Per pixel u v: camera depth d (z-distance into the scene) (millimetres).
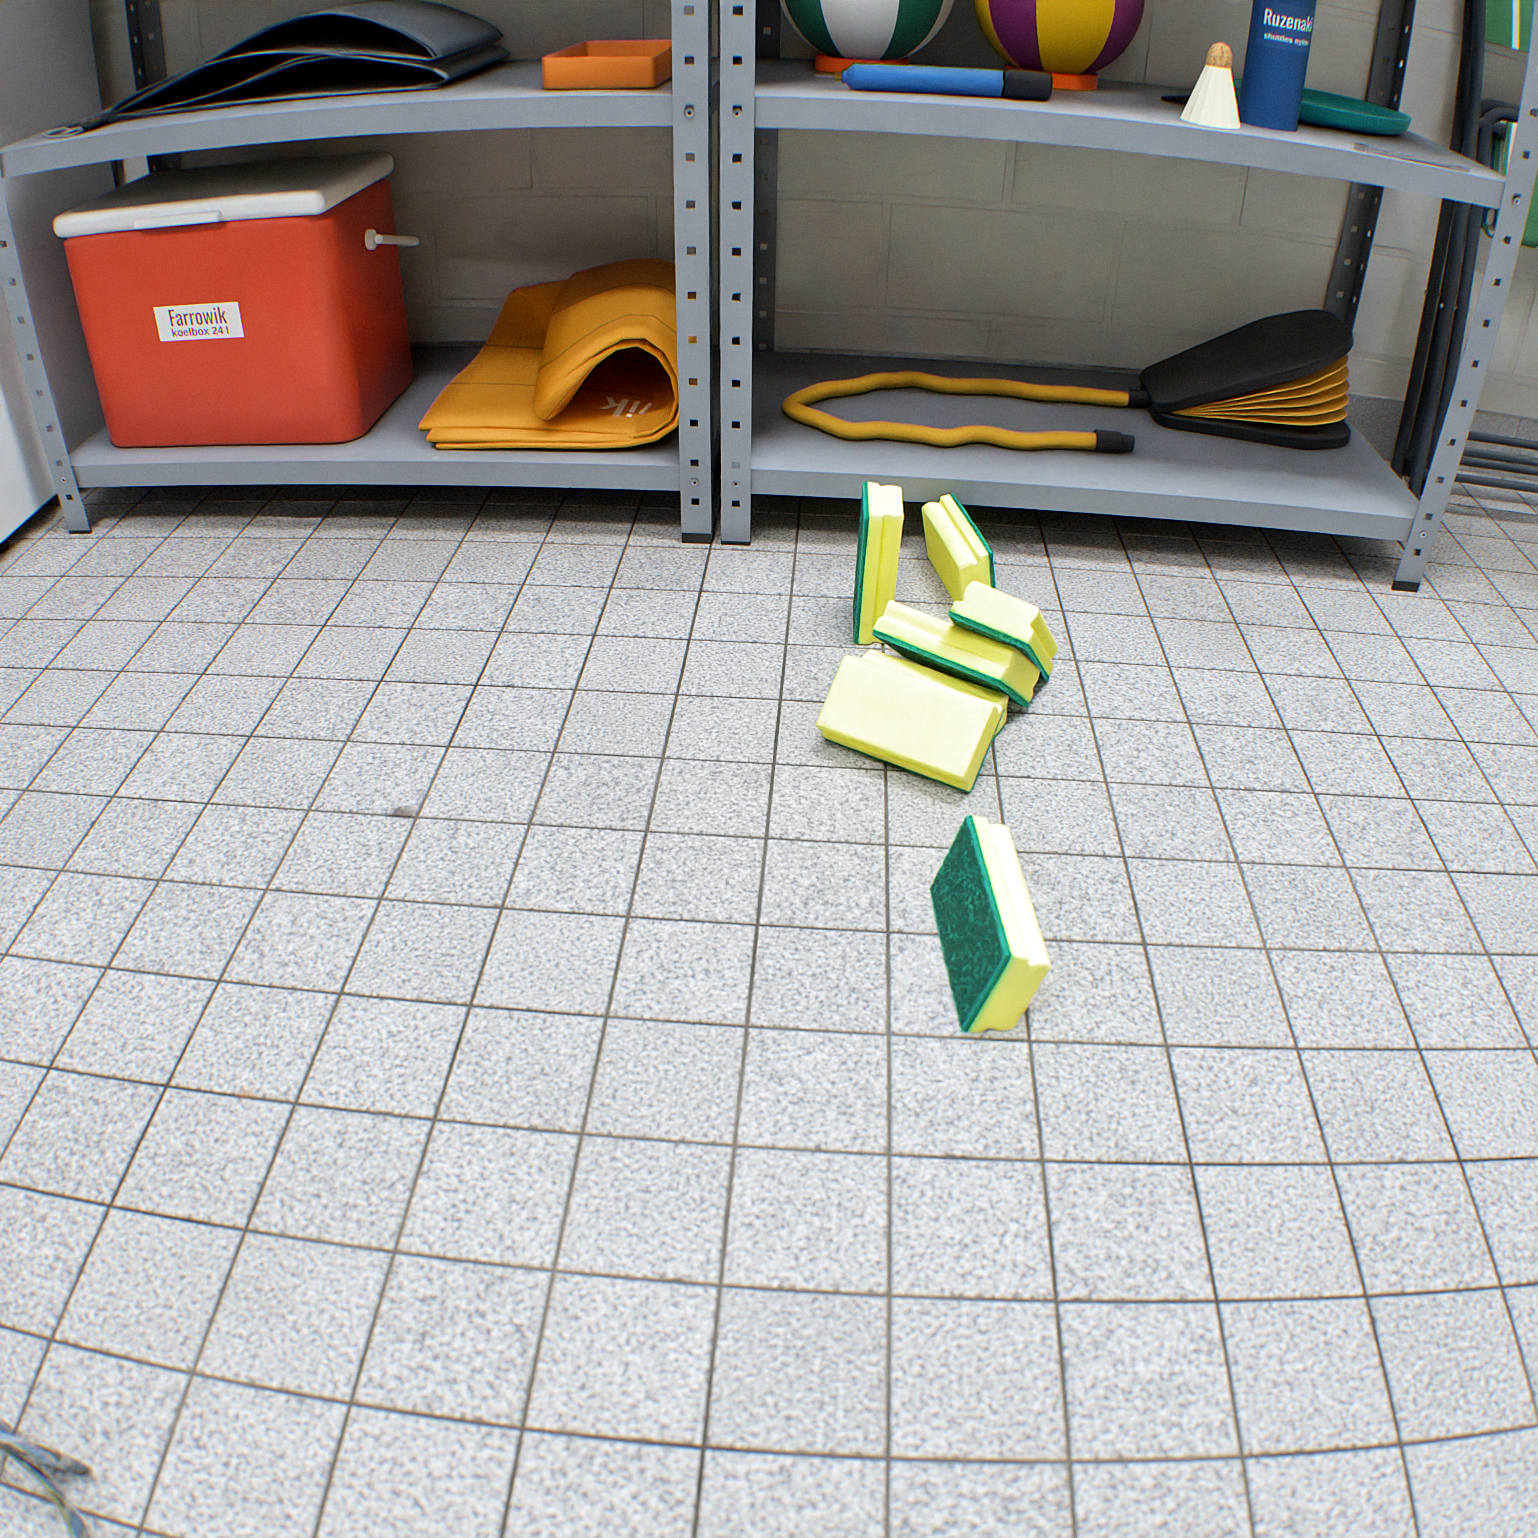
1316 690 1215
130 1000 852
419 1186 741
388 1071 814
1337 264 1555
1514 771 1111
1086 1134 783
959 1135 783
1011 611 1082
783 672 1220
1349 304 1585
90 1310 650
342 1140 766
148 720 1138
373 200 1387
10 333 1350
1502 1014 859
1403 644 1300
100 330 1341
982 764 1069
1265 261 1572
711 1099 804
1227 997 879
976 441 1445
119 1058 808
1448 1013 862
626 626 1283
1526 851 1014
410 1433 610
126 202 1272
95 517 1510
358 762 1090
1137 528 1501
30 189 1332
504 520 1483
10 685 1187
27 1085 782
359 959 896
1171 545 1467
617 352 1593
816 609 1318
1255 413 1483
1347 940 926
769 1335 669
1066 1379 645
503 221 1618
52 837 995
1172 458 1441
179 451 1433
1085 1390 639
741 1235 722
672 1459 607
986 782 1082
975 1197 745
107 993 856
